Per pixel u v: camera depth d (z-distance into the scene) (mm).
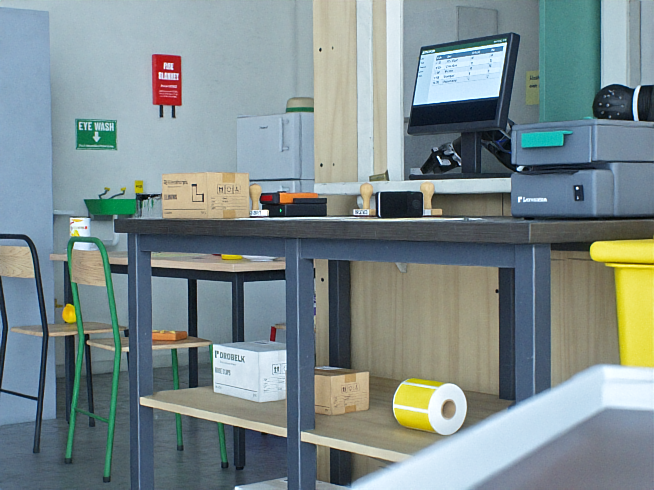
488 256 2081
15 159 5674
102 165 7334
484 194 2961
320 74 3413
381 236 2232
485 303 2969
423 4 7236
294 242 2466
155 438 5315
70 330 5172
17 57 5669
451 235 2098
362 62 3262
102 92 7324
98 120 7309
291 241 2473
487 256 2083
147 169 7516
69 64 7193
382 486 491
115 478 4550
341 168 3357
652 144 2216
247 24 7927
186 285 7700
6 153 5648
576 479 597
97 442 5239
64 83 7177
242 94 7917
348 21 3317
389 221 2217
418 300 3144
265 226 2495
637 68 4109
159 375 7259
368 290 3288
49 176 5776
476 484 596
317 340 3457
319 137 3424
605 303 2699
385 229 2223
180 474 4606
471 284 3002
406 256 2233
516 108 6716
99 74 7309
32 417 5754
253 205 2963
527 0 6636
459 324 3036
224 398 2901
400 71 3305
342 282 3300
